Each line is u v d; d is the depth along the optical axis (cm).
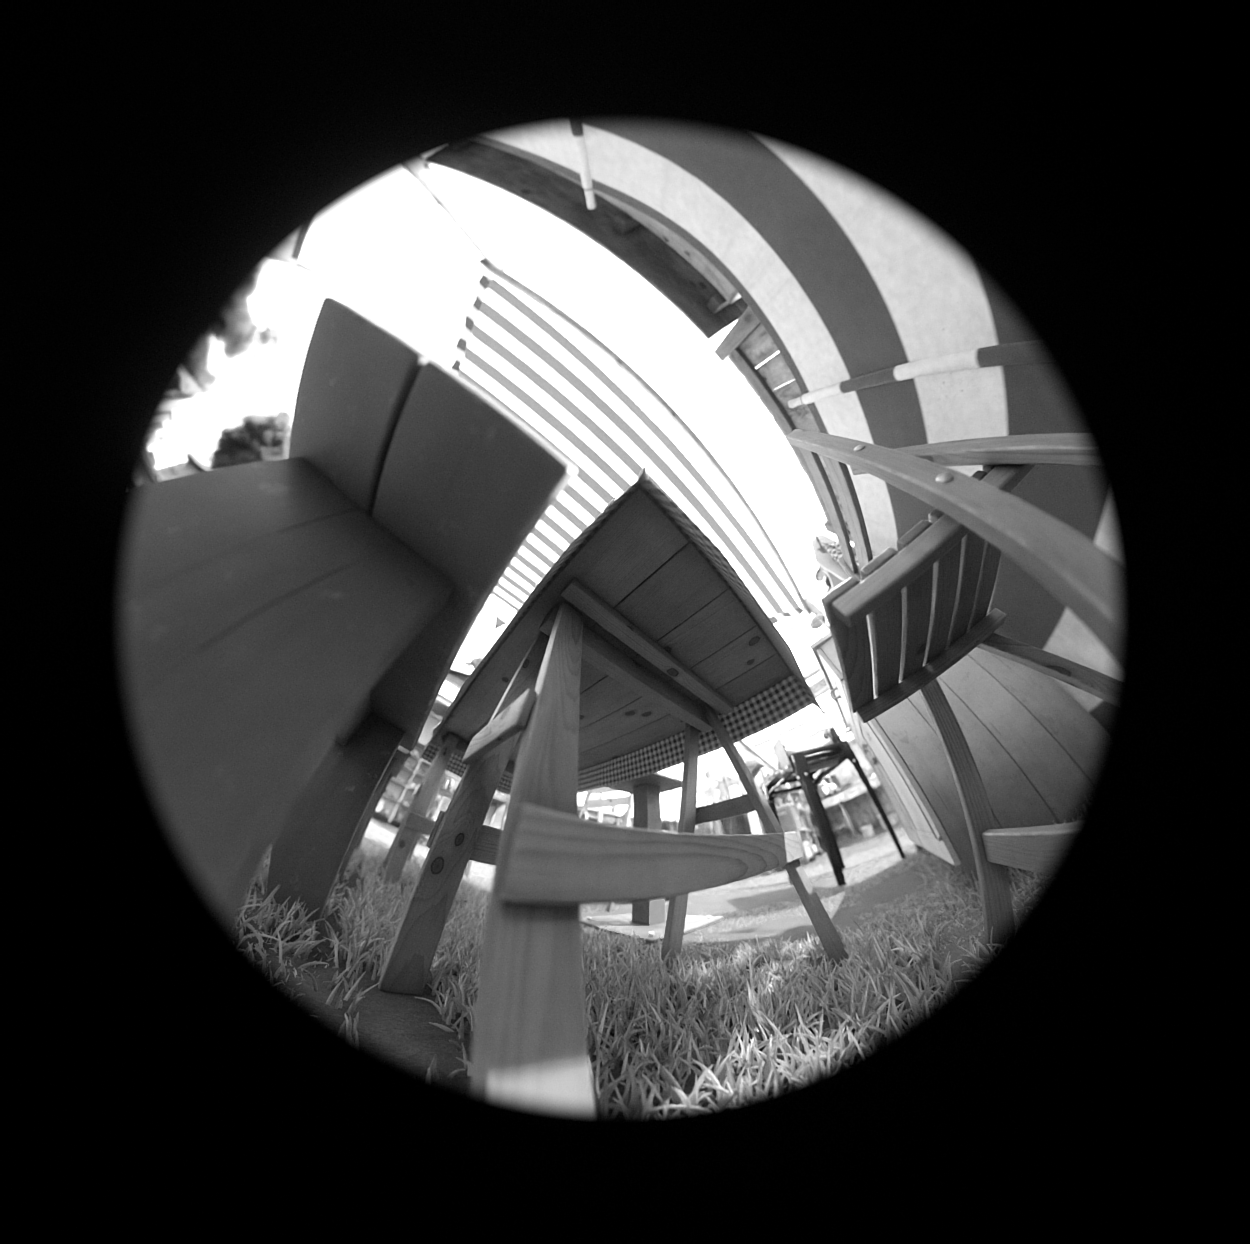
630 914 68.7
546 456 13.2
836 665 66.9
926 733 34.9
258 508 7.0
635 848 15.1
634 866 13.9
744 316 47.1
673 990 16.0
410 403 10.3
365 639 10.7
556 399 126.7
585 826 14.1
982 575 15.8
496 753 34.6
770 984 12.3
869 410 34.8
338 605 10.1
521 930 7.3
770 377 67.4
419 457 12.6
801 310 27.4
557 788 17.6
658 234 30.4
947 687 35.2
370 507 14.7
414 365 8.9
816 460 37.2
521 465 13.5
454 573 18.2
